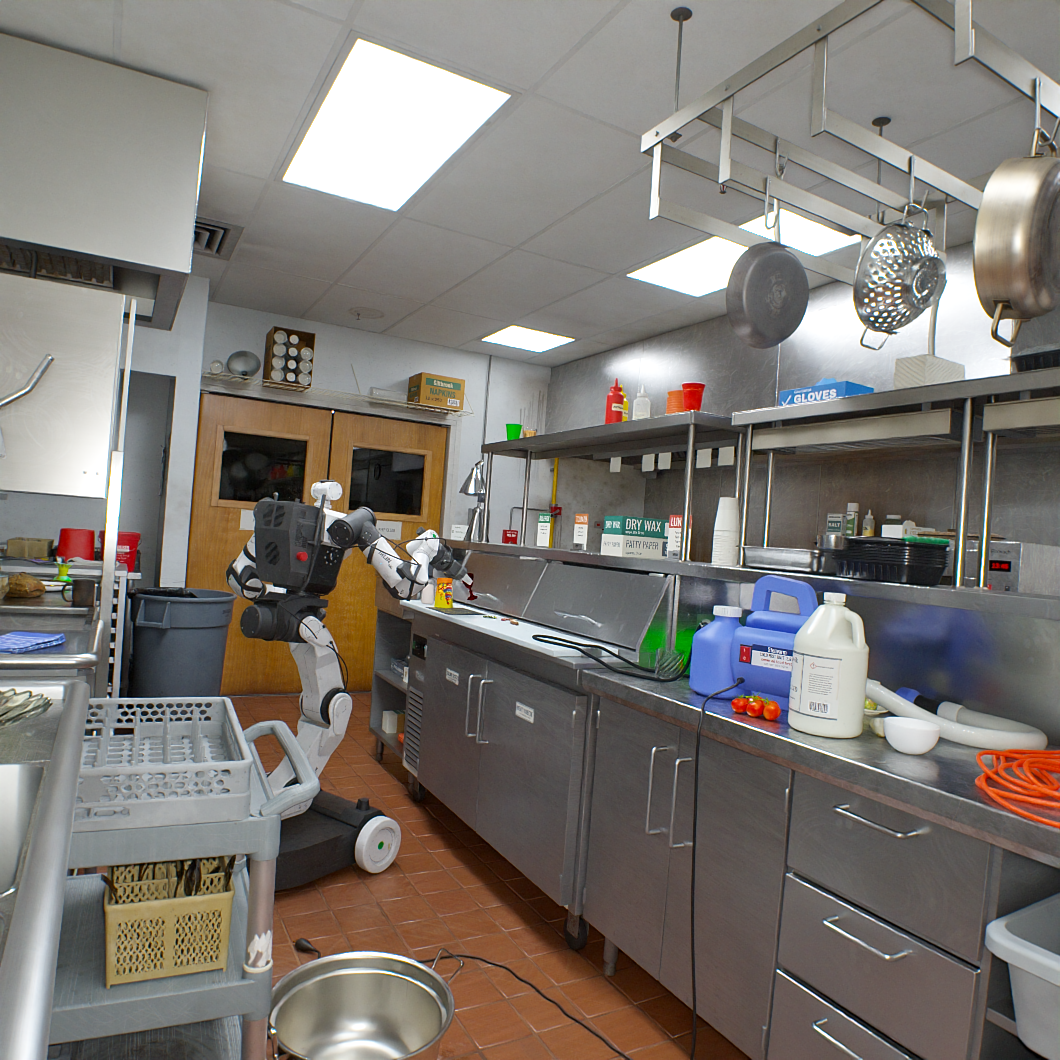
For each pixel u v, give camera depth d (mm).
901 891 1346
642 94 2382
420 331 5542
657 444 2976
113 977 1217
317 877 2578
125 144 2371
